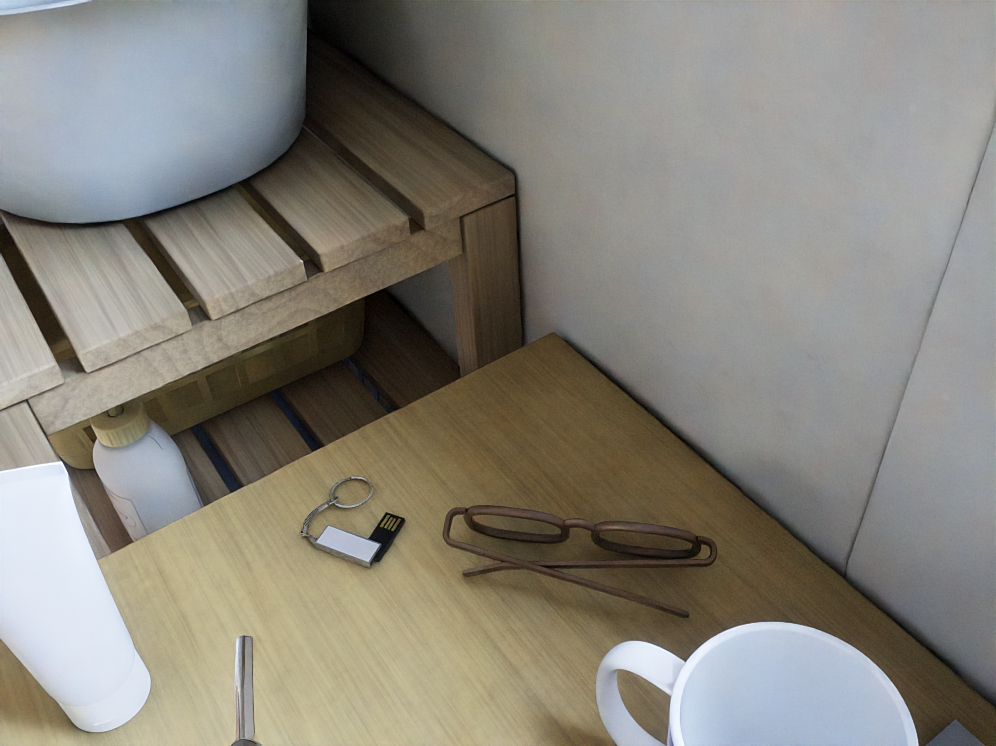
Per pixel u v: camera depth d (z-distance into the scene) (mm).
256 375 807
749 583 478
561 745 421
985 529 395
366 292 577
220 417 777
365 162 609
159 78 495
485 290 631
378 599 481
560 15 489
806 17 360
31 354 482
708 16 403
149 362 514
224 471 1023
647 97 459
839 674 351
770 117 397
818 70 366
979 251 341
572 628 464
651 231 503
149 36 474
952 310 362
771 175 411
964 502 398
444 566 494
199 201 583
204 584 493
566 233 577
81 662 401
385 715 435
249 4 502
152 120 512
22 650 390
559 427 564
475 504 524
